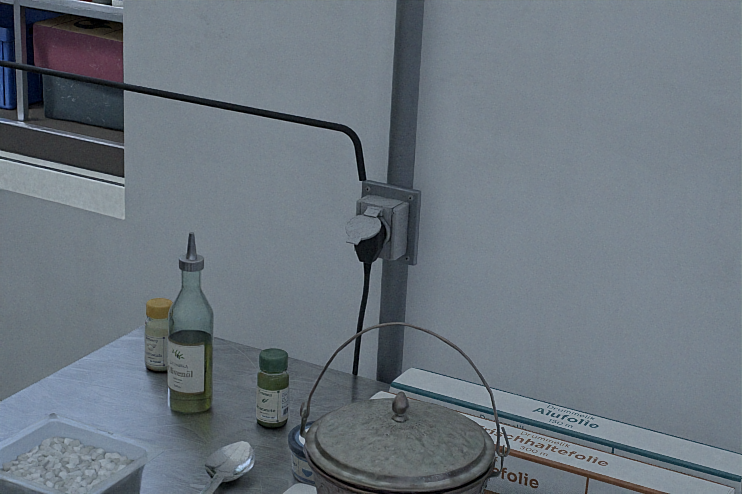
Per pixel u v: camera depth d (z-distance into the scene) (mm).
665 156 1913
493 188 2036
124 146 2336
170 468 1846
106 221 2400
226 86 2208
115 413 1983
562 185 1990
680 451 1807
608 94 1923
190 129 2264
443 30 2002
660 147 1913
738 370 1952
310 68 2125
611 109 1927
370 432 1486
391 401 1569
